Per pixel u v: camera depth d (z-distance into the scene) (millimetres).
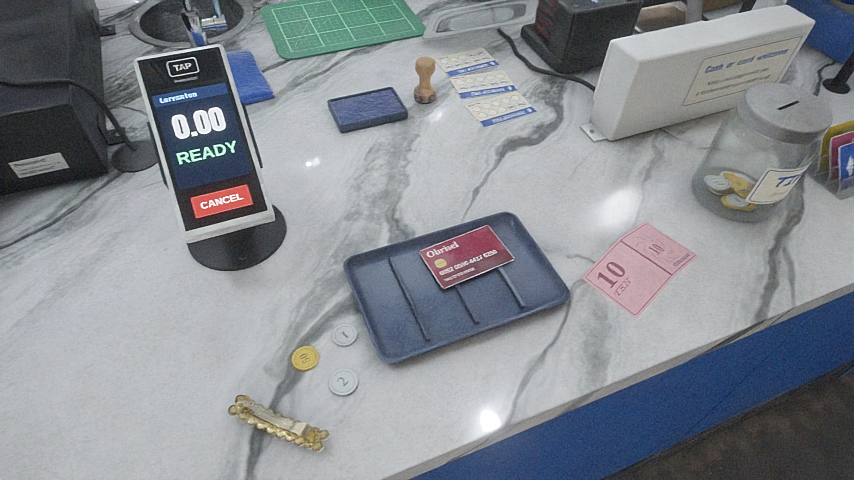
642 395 754
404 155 678
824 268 580
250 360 489
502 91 773
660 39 650
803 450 1373
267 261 563
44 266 549
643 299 538
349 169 658
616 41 645
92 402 459
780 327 784
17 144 576
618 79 658
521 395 475
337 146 685
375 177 650
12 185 606
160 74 489
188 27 774
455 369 489
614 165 678
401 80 784
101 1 907
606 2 764
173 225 591
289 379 478
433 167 665
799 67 842
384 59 819
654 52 630
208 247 566
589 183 655
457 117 732
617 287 548
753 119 544
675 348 511
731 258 585
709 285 560
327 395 470
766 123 535
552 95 772
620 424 834
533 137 709
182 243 575
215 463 430
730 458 1354
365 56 823
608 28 771
